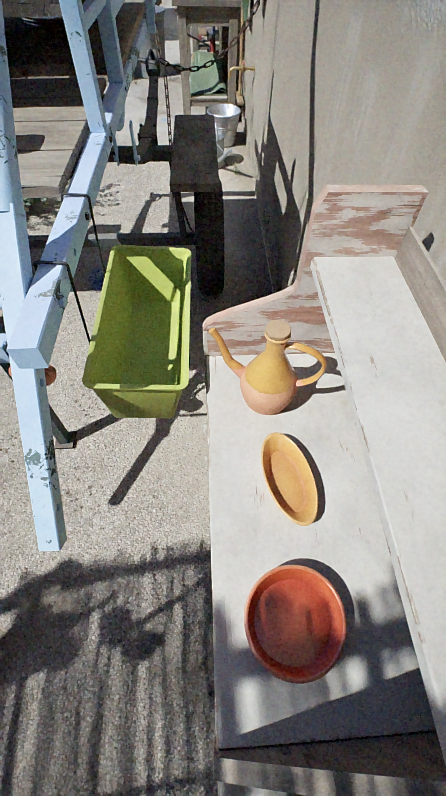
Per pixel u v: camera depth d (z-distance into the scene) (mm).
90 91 771
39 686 1146
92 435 1646
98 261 2330
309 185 1358
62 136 785
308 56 1299
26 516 1441
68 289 582
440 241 607
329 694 462
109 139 857
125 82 1054
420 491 374
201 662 1189
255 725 444
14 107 876
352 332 496
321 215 533
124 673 1171
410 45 662
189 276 832
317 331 730
